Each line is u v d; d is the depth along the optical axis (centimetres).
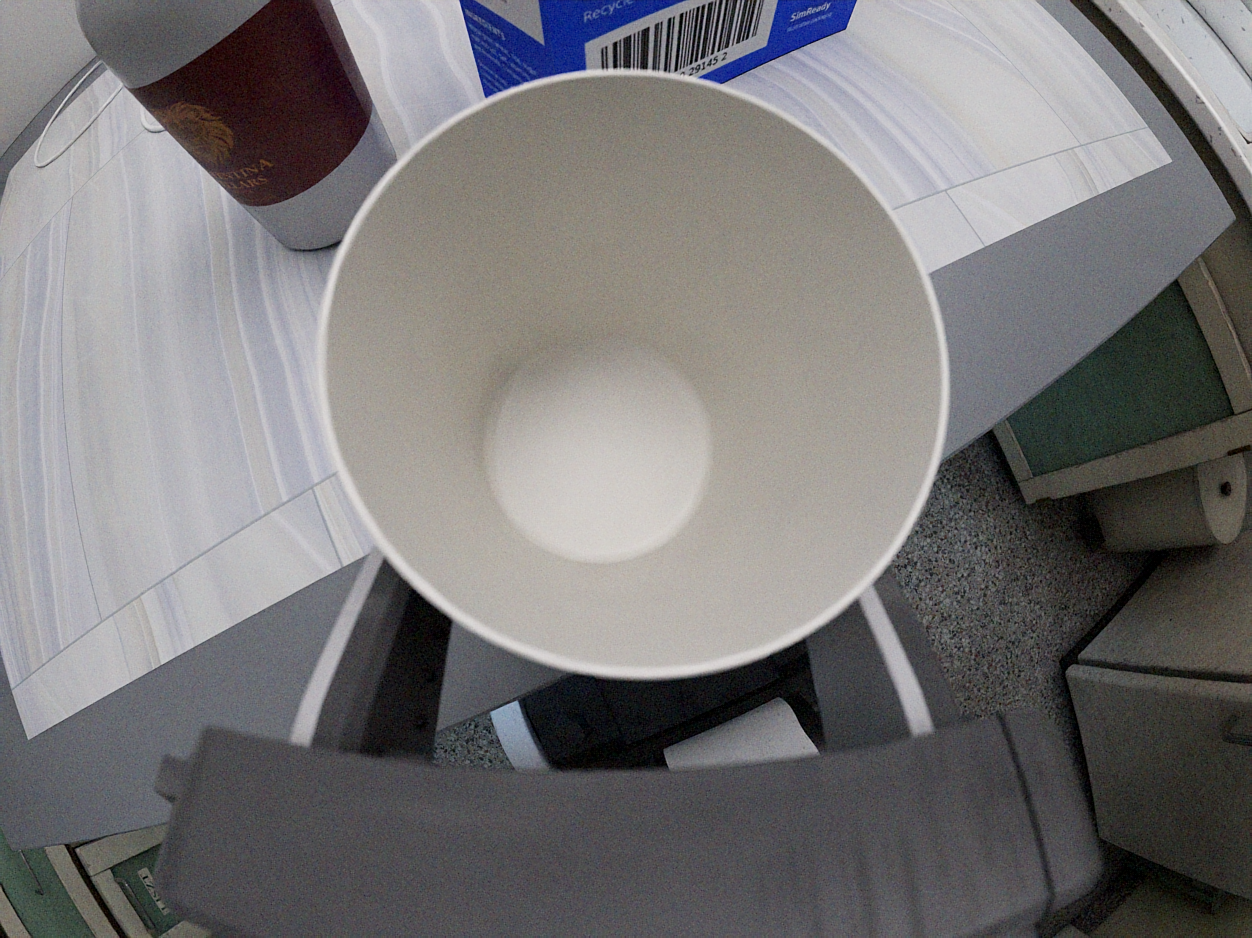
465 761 94.9
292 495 22.1
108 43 8.3
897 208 24.6
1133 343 56.7
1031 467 90.7
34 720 19.1
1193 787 49.3
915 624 7.3
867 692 7.4
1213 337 41.4
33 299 24.4
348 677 6.8
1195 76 26.5
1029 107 26.7
